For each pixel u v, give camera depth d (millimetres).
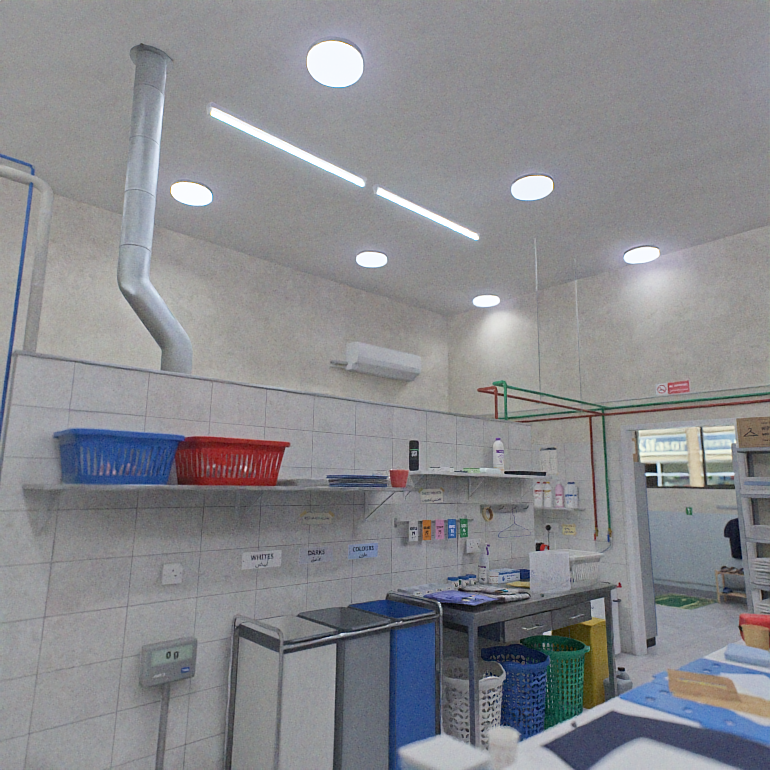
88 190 4532
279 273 5942
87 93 3417
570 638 3909
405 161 4045
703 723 1647
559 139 3776
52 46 3065
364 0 2732
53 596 2213
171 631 2488
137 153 2959
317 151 3942
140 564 2435
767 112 3511
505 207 4685
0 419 2255
